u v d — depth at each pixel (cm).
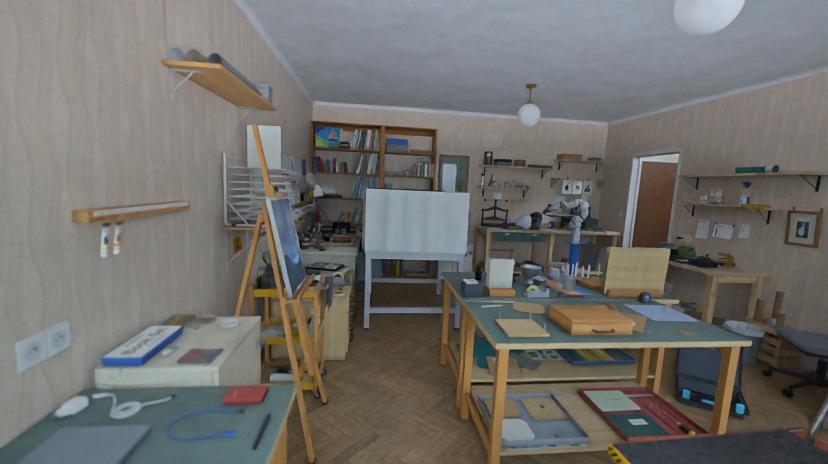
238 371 145.6
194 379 125.0
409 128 540.2
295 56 350.4
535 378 246.8
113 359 121.8
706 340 179.0
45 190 102.9
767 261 355.9
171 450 91.9
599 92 426.8
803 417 250.7
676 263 386.8
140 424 100.8
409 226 352.8
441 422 227.8
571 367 264.4
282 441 119.1
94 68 119.6
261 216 185.8
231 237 241.2
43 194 102.4
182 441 95.1
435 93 465.8
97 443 90.5
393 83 428.5
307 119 504.1
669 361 326.7
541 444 181.4
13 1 92.4
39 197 101.1
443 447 206.0
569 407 215.1
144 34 144.9
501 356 168.5
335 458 194.2
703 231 425.0
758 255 364.3
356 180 566.6
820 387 292.7
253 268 288.6
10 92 92.3
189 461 88.6
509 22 258.6
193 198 188.4
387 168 569.8
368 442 207.3
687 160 449.6
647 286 253.7
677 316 212.7
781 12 228.1
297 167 445.6
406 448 203.9
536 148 594.3
